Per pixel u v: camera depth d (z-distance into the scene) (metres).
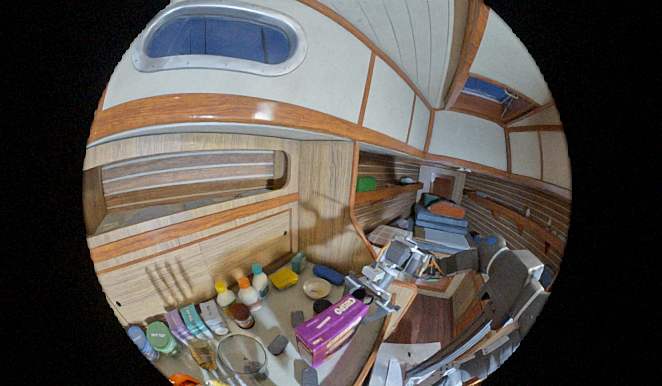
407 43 0.358
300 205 0.703
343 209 0.592
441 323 0.824
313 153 0.622
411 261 0.345
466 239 1.196
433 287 1.206
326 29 0.281
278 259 0.660
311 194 0.660
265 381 0.145
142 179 0.301
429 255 0.351
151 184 0.342
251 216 0.493
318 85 0.362
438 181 1.925
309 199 0.670
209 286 0.348
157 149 0.191
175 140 0.231
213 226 0.362
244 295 0.366
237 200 0.436
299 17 0.218
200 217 0.324
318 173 0.625
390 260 0.335
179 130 0.224
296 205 0.702
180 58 0.110
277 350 0.254
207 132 0.321
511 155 0.569
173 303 0.210
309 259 0.735
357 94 0.470
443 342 0.599
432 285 1.218
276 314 0.402
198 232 0.323
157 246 0.203
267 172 0.755
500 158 0.669
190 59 0.128
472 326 0.163
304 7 0.202
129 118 0.073
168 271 0.225
